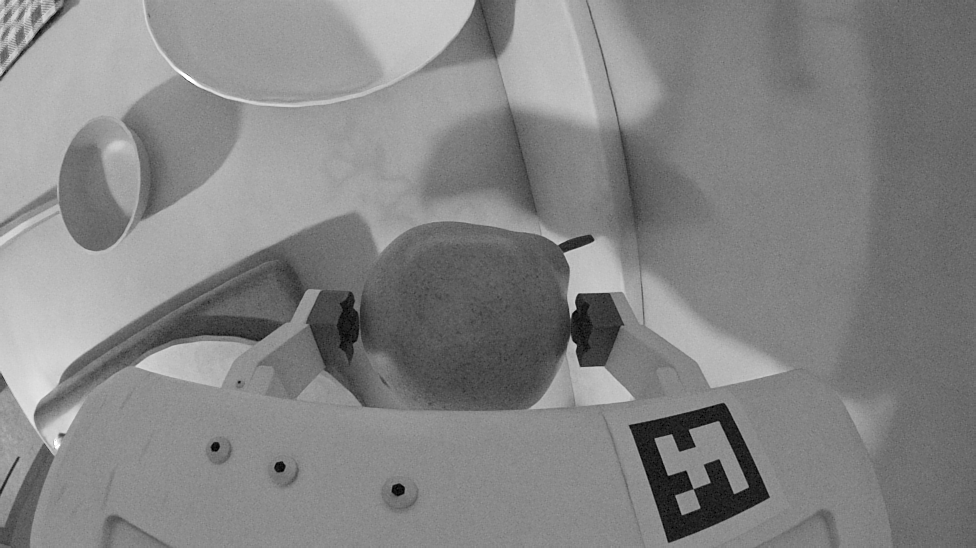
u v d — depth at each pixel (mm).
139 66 95
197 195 133
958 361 51
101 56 77
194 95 120
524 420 62
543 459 55
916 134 56
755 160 130
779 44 93
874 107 70
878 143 74
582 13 153
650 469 52
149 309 124
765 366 162
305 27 138
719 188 153
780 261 137
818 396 60
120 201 104
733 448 53
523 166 237
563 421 62
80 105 77
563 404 311
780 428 55
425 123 194
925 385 70
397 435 57
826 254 113
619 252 200
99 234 96
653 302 223
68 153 71
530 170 233
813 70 87
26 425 327
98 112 87
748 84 115
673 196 178
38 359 74
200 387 58
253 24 122
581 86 167
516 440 58
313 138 162
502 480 51
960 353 50
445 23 140
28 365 67
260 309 134
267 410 57
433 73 189
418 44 147
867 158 81
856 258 100
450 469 53
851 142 86
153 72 102
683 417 60
